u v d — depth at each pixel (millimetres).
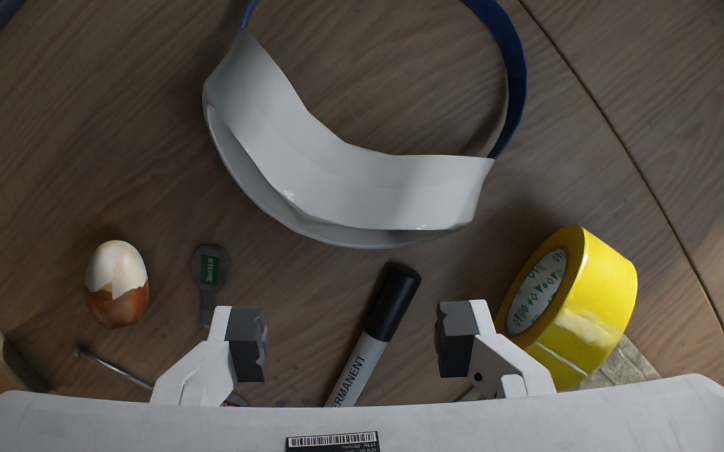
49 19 303
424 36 312
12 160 324
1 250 339
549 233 341
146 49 310
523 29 311
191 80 316
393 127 325
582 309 259
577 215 339
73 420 114
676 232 344
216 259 340
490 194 335
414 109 322
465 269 346
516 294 330
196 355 146
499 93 320
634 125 325
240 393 365
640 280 350
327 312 351
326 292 348
